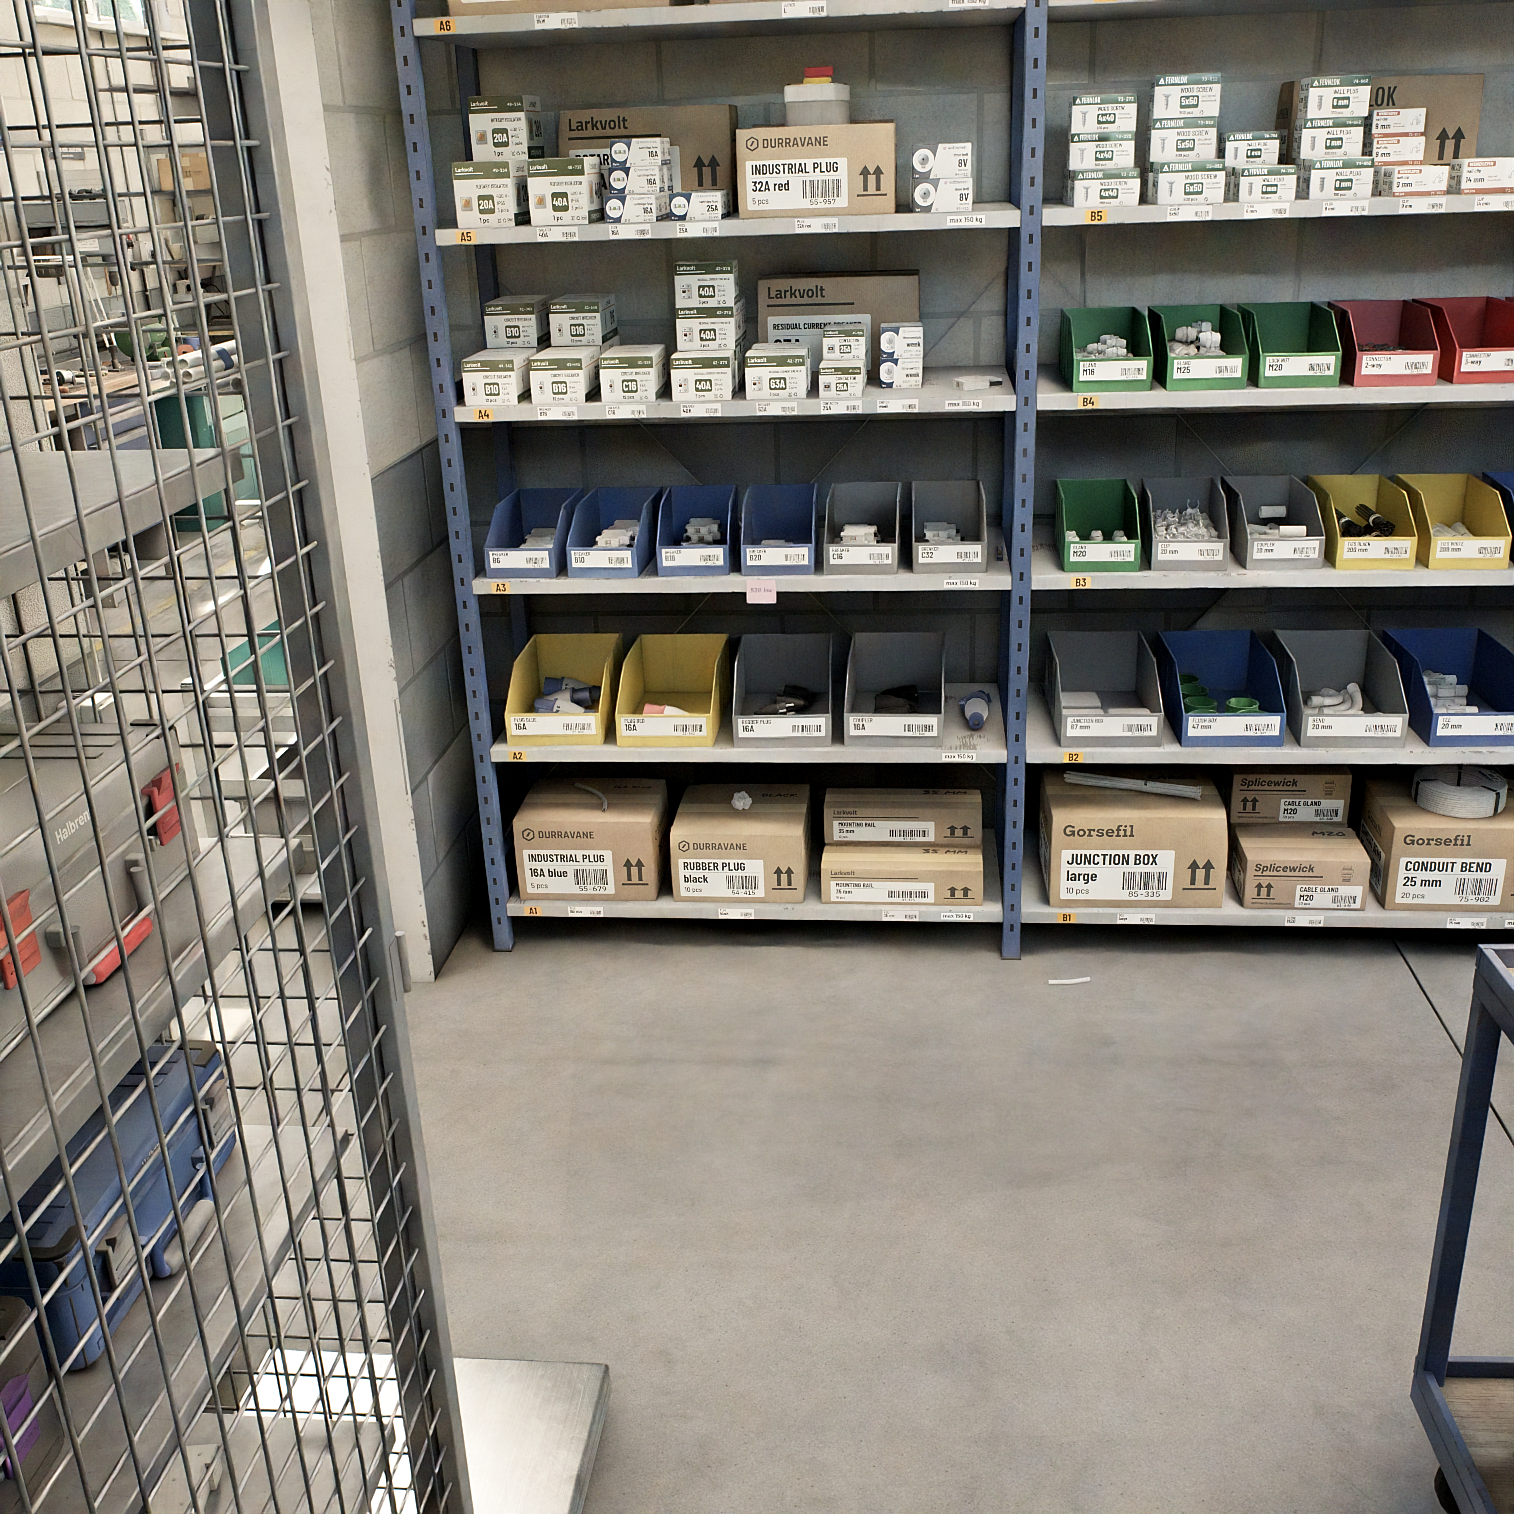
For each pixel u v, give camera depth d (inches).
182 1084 53.15
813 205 115.96
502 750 134.07
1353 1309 94.82
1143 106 126.71
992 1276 98.71
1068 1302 96.27
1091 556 123.68
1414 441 134.34
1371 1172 107.13
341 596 50.42
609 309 132.05
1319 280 130.26
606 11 111.70
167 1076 53.65
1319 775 136.61
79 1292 45.63
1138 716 128.22
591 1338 94.83
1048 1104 116.02
